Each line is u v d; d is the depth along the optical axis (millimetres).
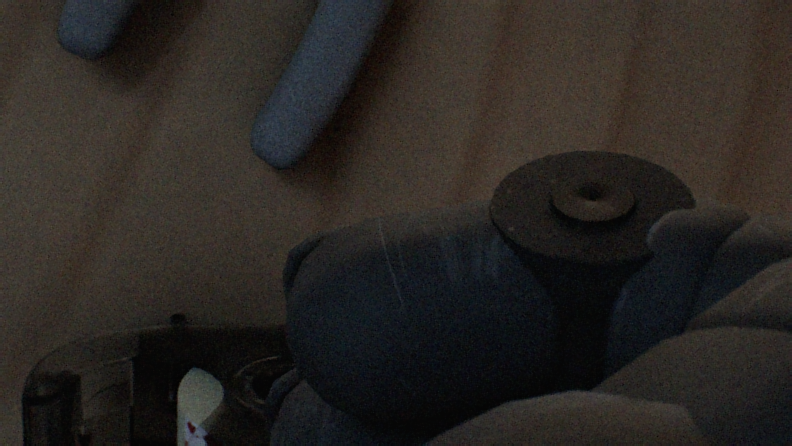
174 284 313
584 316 105
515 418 55
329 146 307
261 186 308
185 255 311
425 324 104
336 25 280
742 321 62
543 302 105
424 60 304
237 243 312
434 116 309
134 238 307
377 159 310
